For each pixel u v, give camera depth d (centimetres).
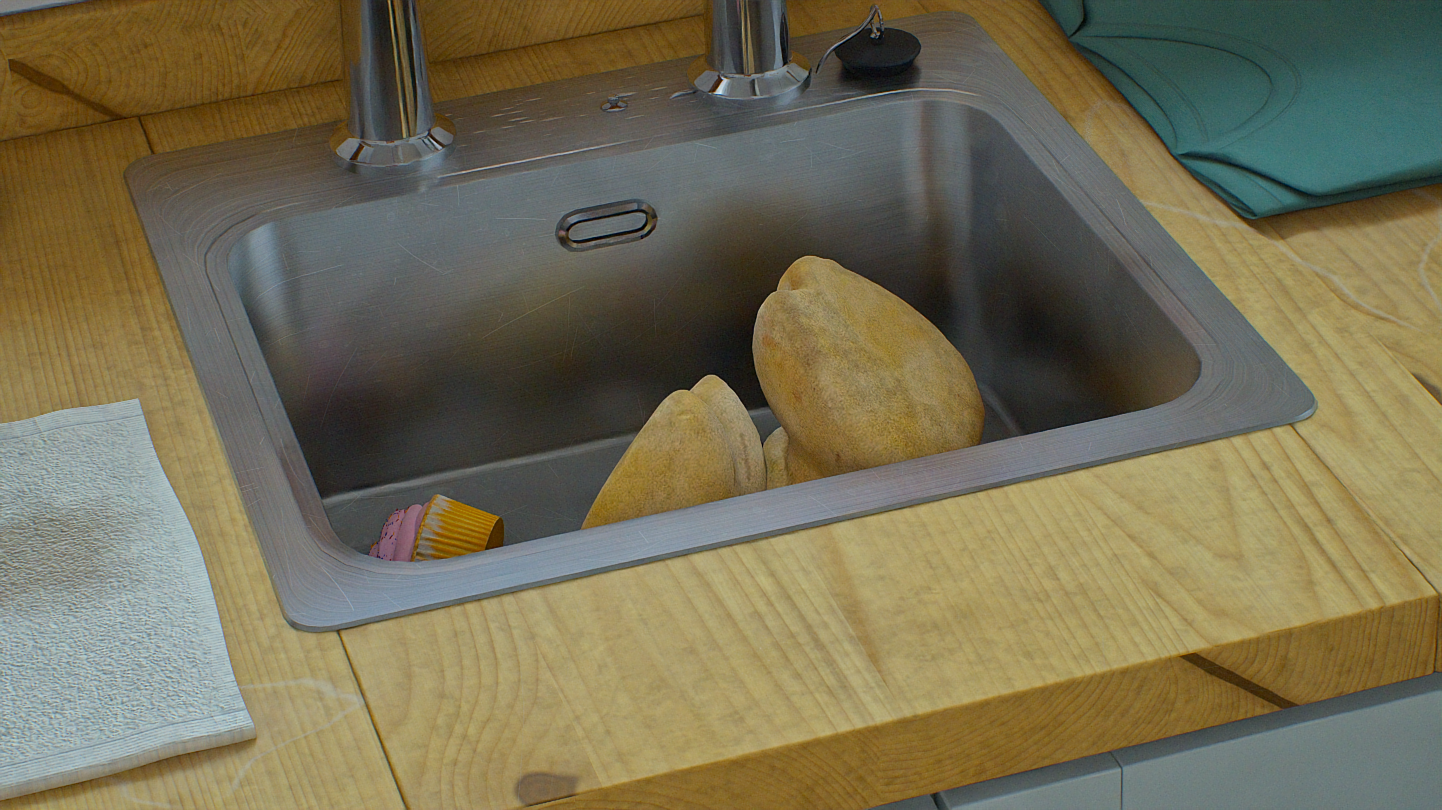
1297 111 164.1
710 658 130.7
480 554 137.1
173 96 171.6
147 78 170.7
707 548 136.9
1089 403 162.1
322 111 171.3
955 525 137.5
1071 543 136.0
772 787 126.5
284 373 165.6
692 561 136.2
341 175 165.0
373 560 137.1
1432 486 138.2
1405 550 134.5
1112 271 155.6
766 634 131.8
